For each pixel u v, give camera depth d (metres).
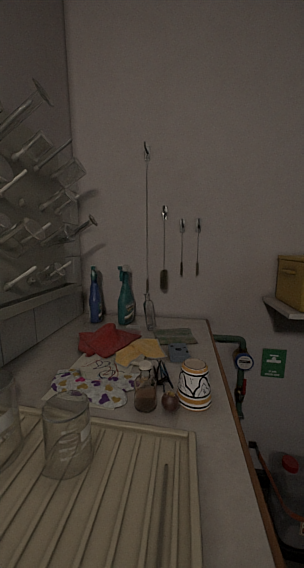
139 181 0.999
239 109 0.875
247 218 0.937
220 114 0.891
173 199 0.983
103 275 1.112
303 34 0.797
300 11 0.788
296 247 0.919
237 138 0.894
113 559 0.236
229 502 0.300
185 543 0.251
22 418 0.431
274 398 1.046
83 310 1.166
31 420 0.429
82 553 0.240
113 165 1.009
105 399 0.491
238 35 0.835
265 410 1.065
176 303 1.062
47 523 0.271
